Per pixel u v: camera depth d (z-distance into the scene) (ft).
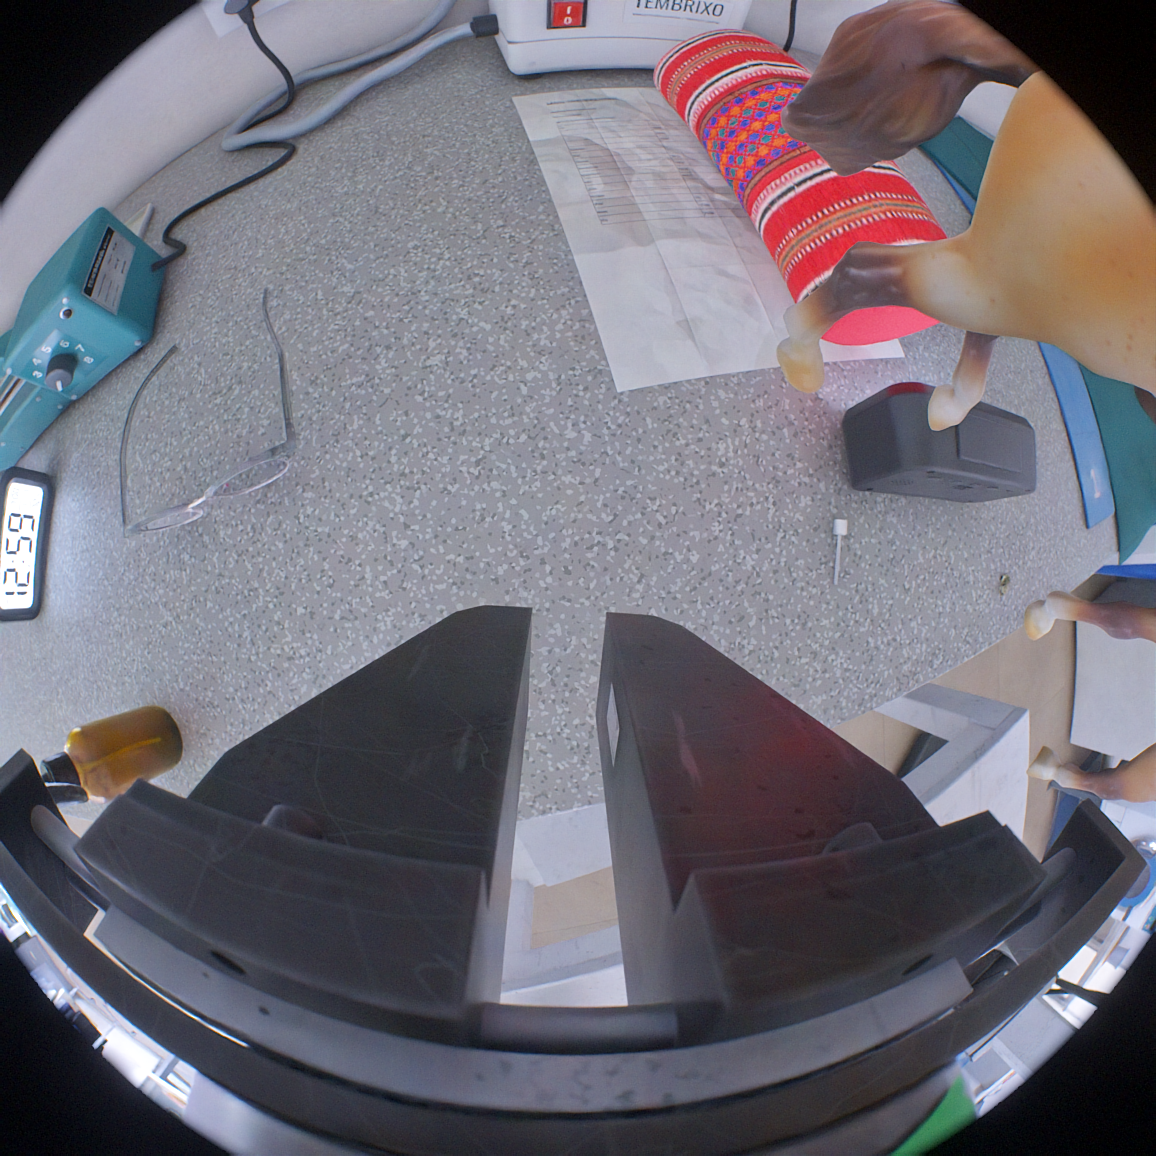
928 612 0.827
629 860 0.171
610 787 0.243
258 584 0.772
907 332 0.706
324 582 0.779
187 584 0.764
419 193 0.798
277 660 0.772
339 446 0.784
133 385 0.759
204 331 0.771
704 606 0.806
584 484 0.801
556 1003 0.833
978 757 0.900
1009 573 0.842
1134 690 2.651
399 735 0.175
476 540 0.792
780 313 0.823
